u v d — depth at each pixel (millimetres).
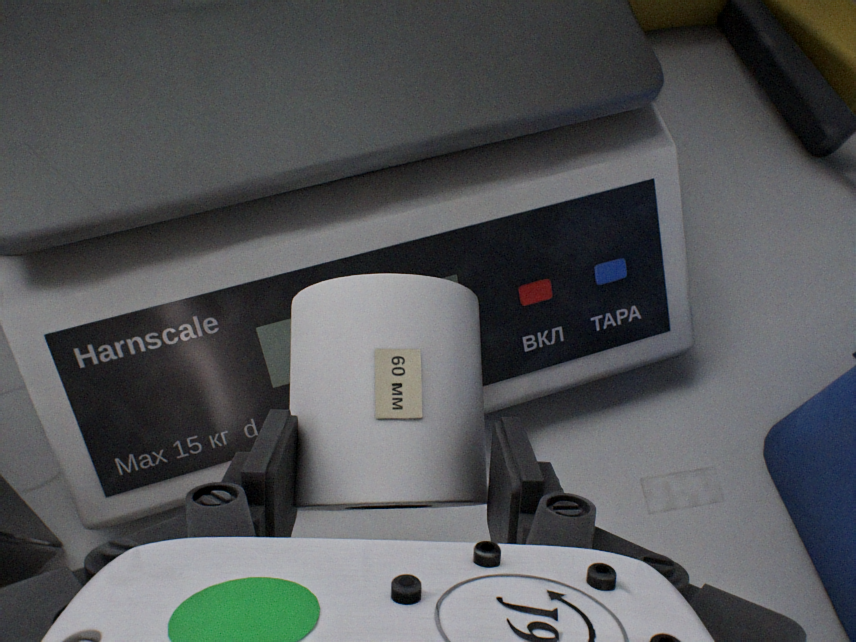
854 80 437
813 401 329
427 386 196
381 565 120
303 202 319
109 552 141
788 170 441
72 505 348
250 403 326
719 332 401
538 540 145
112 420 314
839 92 449
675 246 356
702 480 372
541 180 332
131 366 310
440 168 330
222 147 300
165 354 312
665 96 454
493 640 101
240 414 326
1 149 292
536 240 338
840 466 311
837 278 418
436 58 322
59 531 343
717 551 361
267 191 301
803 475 342
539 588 116
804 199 435
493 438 200
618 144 341
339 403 195
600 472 370
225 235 311
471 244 331
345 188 323
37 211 284
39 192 287
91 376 307
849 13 443
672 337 369
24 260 301
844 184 440
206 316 312
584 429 377
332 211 319
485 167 332
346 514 355
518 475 169
